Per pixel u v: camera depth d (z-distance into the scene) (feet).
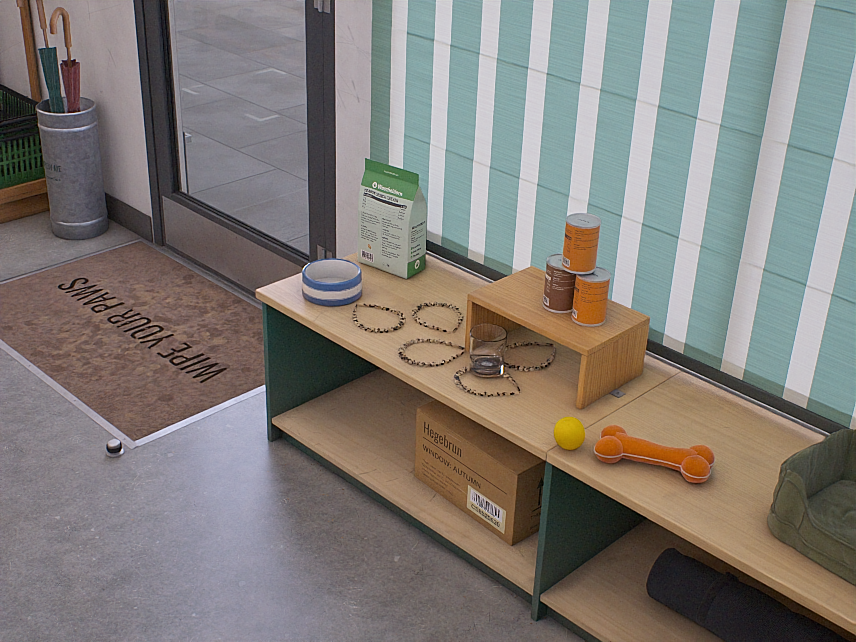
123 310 12.105
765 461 7.519
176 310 12.144
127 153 13.417
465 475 8.769
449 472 8.920
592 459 7.472
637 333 8.169
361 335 8.813
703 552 8.599
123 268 12.975
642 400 8.126
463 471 8.773
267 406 9.952
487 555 8.485
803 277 7.472
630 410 8.006
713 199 7.772
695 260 8.031
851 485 7.107
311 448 9.684
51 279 12.677
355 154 10.461
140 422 10.277
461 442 8.683
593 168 8.425
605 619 7.935
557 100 8.463
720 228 7.806
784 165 7.313
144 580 8.490
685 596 7.779
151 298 12.363
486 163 9.186
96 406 10.481
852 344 7.367
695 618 7.771
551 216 8.863
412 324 8.994
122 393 10.687
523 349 8.707
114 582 8.460
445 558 8.821
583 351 7.794
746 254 7.725
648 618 7.958
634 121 8.031
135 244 13.542
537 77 8.529
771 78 7.191
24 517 9.083
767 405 7.967
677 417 7.948
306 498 9.418
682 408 8.052
